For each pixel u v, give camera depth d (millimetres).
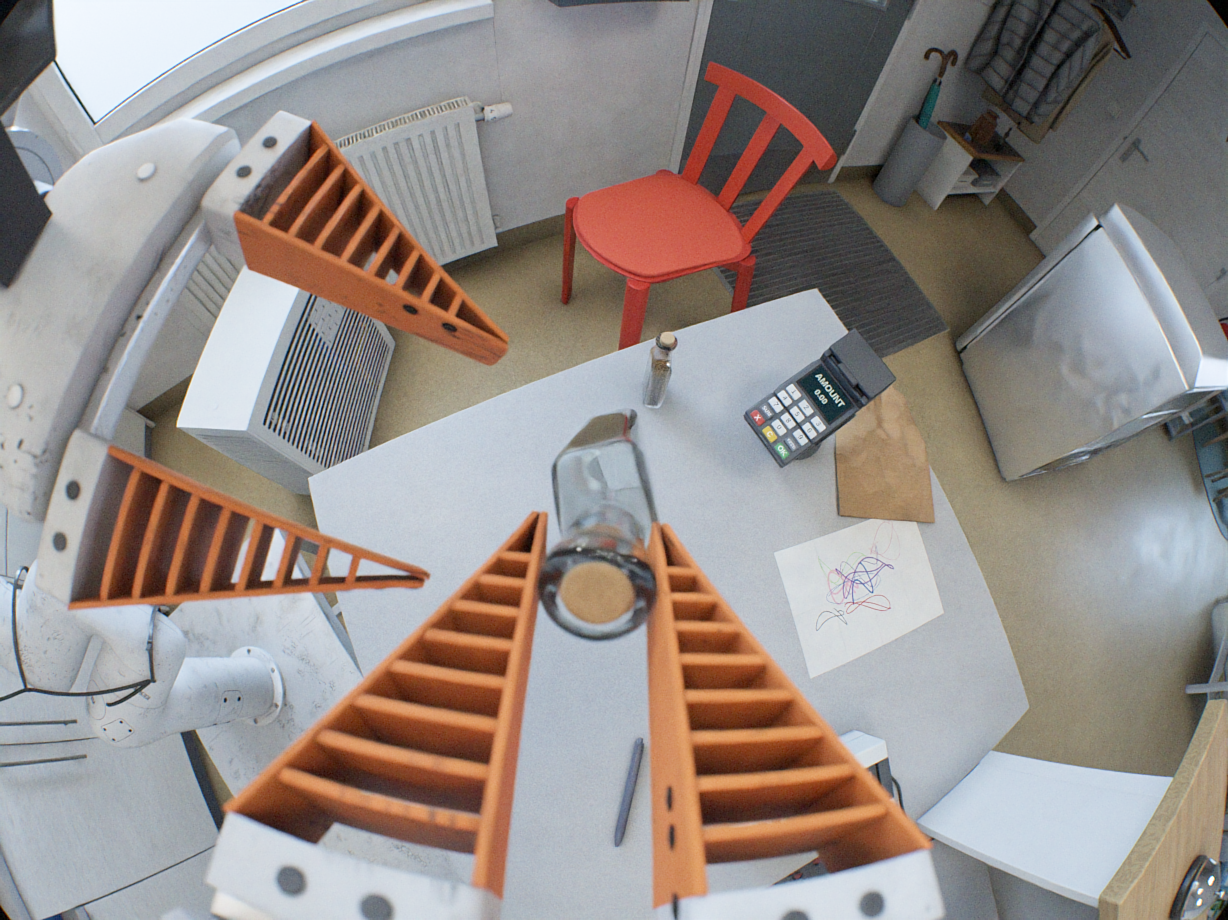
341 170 98
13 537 511
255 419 782
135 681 267
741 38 1048
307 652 562
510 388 1426
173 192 69
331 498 543
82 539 57
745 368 641
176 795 729
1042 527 1392
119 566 64
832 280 1673
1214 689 908
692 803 55
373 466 561
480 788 59
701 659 80
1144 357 744
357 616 499
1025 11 781
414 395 1400
